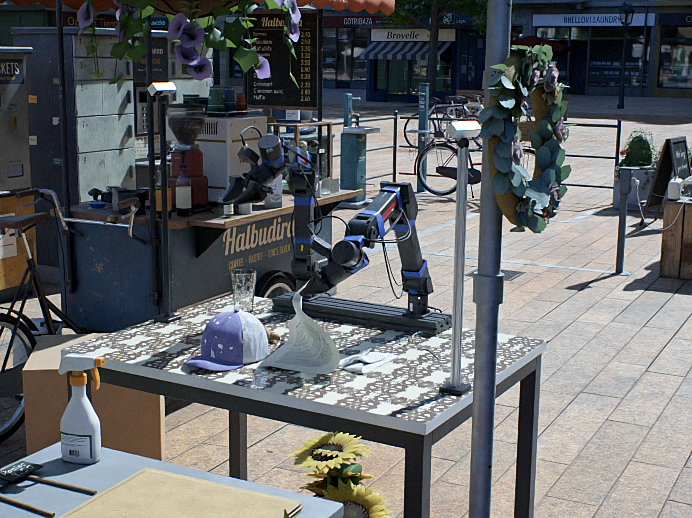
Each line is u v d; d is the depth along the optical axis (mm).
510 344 2907
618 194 11919
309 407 2417
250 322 2697
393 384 2536
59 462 2076
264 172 2829
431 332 2988
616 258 8312
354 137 11692
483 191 1729
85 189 7454
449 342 2919
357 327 3070
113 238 5061
